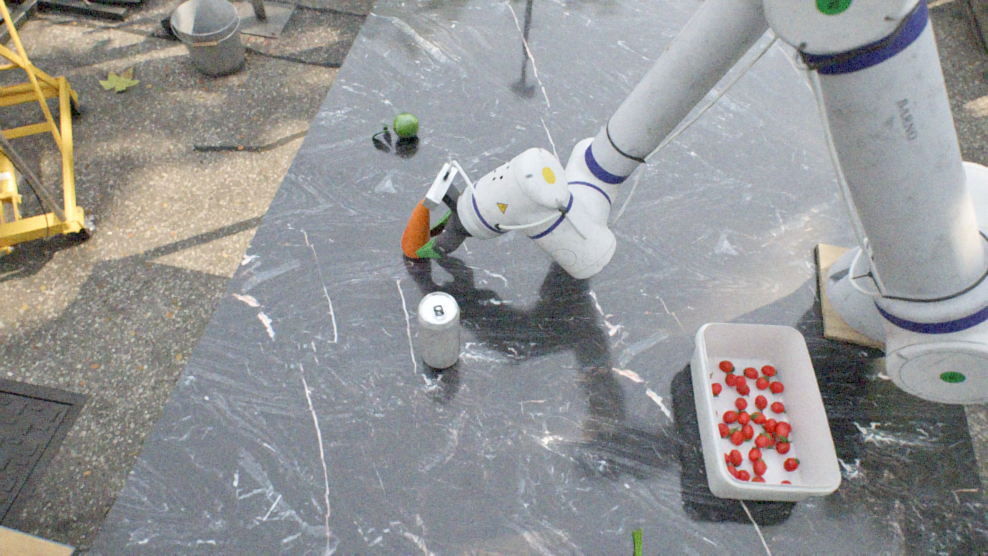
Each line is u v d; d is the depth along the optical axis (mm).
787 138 1509
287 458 1050
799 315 1242
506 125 1495
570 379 1148
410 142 1452
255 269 1248
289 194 1355
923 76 675
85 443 1886
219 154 2527
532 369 1156
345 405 1104
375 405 1106
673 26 1727
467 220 1103
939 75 693
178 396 1101
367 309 1210
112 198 2385
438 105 1522
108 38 2876
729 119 1537
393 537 990
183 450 1051
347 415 1094
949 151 740
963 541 1024
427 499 1024
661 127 1001
